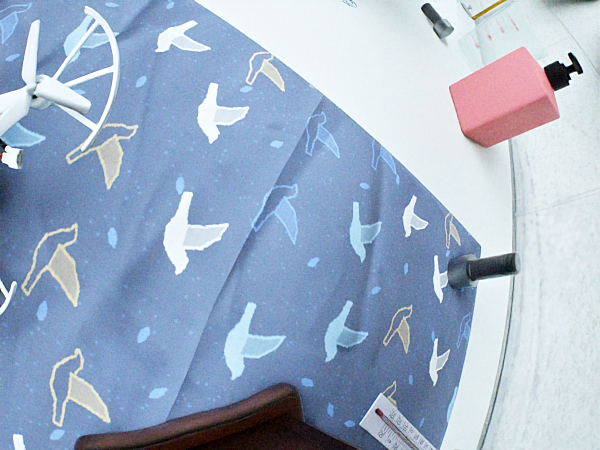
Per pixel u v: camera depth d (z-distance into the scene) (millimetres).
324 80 229
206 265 146
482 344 276
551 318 273
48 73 114
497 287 320
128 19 146
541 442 192
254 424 123
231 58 184
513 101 289
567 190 337
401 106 283
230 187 164
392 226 229
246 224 164
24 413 75
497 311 310
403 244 231
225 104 173
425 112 309
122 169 132
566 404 197
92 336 107
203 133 161
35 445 72
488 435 246
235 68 184
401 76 301
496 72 306
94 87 130
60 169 114
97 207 122
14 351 82
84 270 112
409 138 275
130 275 124
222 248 153
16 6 101
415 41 357
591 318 227
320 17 251
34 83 72
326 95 225
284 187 183
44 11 113
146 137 142
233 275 153
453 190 301
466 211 308
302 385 157
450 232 276
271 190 178
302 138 200
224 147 167
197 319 137
